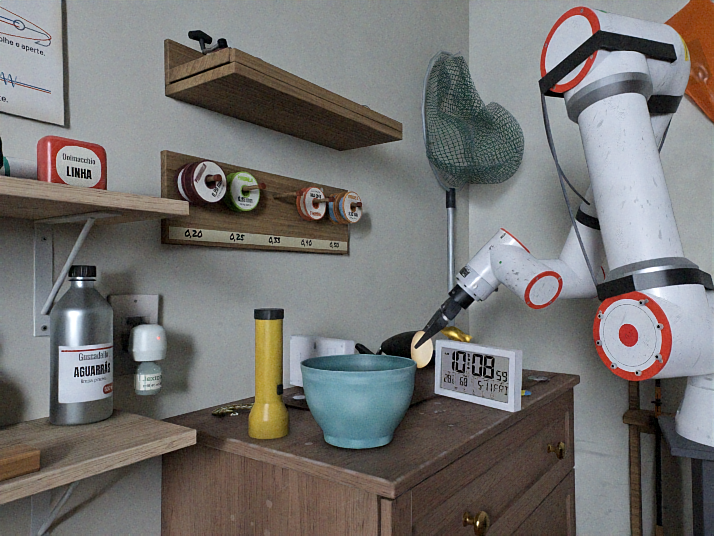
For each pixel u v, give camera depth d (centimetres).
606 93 75.4
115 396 79.7
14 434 64.1
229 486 75.9
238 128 99.0
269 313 74.9
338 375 66.0
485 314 177.5
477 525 72.9
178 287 88.4
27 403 70.3
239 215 97.2
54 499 73.0
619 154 73.7
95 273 70.7
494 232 175.7
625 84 74.5
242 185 94.7
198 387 91.5
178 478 82.8
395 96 143.3
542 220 166.5
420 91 154.3
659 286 67.6
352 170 127.5
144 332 76.8
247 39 101.0
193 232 89.1
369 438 68.7
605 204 74.7
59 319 67.0
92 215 62.5
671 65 79.9
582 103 77.8
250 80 79.7
